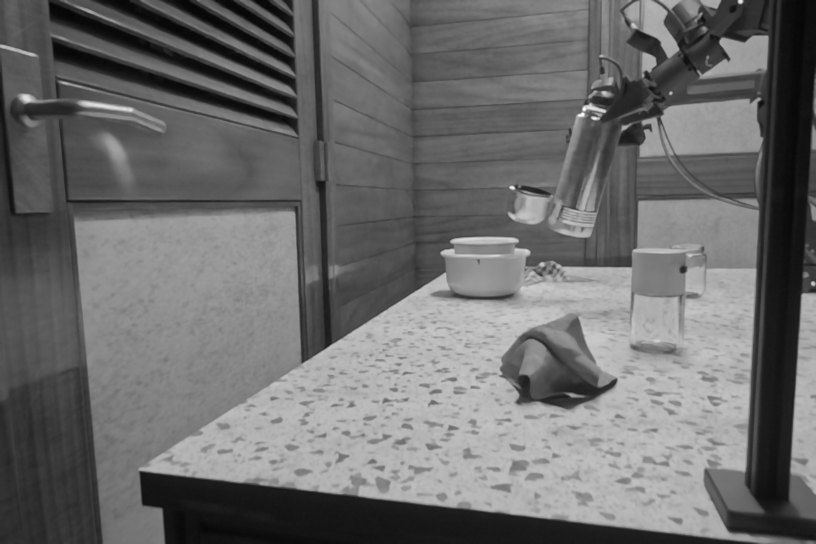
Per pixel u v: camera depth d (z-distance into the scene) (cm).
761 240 35.1
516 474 42.0
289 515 41.1
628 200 180.7
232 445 48.1
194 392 76.3
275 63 97.1
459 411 54.9
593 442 47.3
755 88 114.2
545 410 54.7
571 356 57.7
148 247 67.2
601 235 180.4
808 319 92.3
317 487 40.7
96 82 58.5
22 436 50.1
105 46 60.1
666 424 50.7
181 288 73.4
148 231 67.2
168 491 43.5
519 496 38.9
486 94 184.5
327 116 115.0
